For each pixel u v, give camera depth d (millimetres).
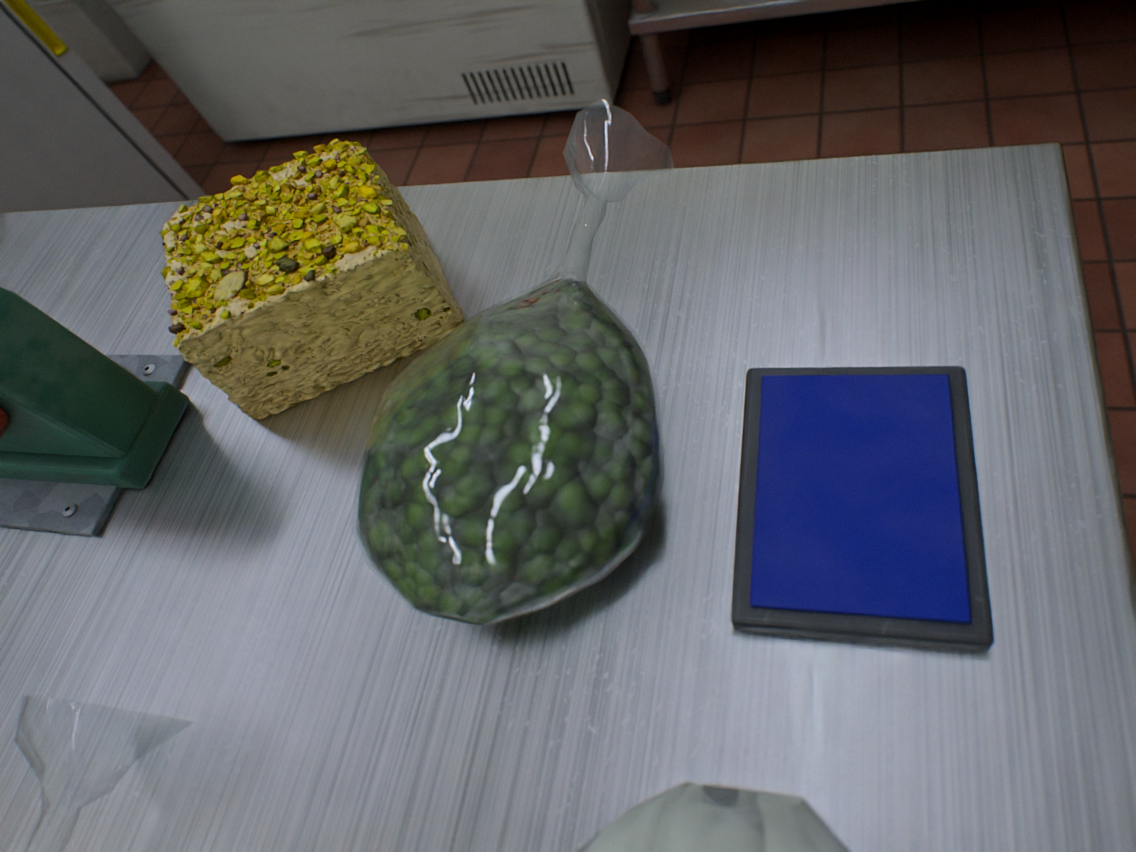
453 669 308
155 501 393
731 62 1885
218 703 325
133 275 501
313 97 1981
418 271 361
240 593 352
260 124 2099
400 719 303
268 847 289
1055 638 263
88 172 1780
